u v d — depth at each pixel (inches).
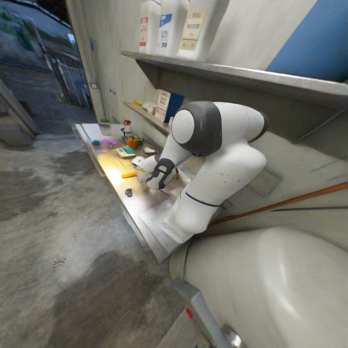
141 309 33.89
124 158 38.30
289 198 20.47
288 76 9.85
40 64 271.44
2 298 29.86
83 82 133.03
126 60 41.48
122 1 32.23
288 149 18.11
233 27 17.52
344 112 13.25
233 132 7.08
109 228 48.41
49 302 31.08
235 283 14.60
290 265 12.36
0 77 165.85
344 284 11.70
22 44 223.64
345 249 17.58
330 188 15.18
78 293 33.40
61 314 30.11
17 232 40.50
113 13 37.03
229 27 17.85
